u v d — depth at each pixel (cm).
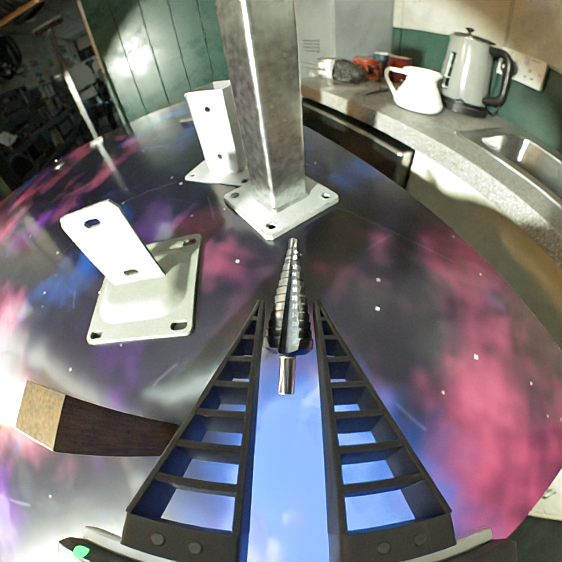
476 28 38.2
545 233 23.4
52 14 184.2
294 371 13.9
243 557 5.0
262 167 28.4
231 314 25.5
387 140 49.1
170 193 41.0
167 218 36.6
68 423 8.5
